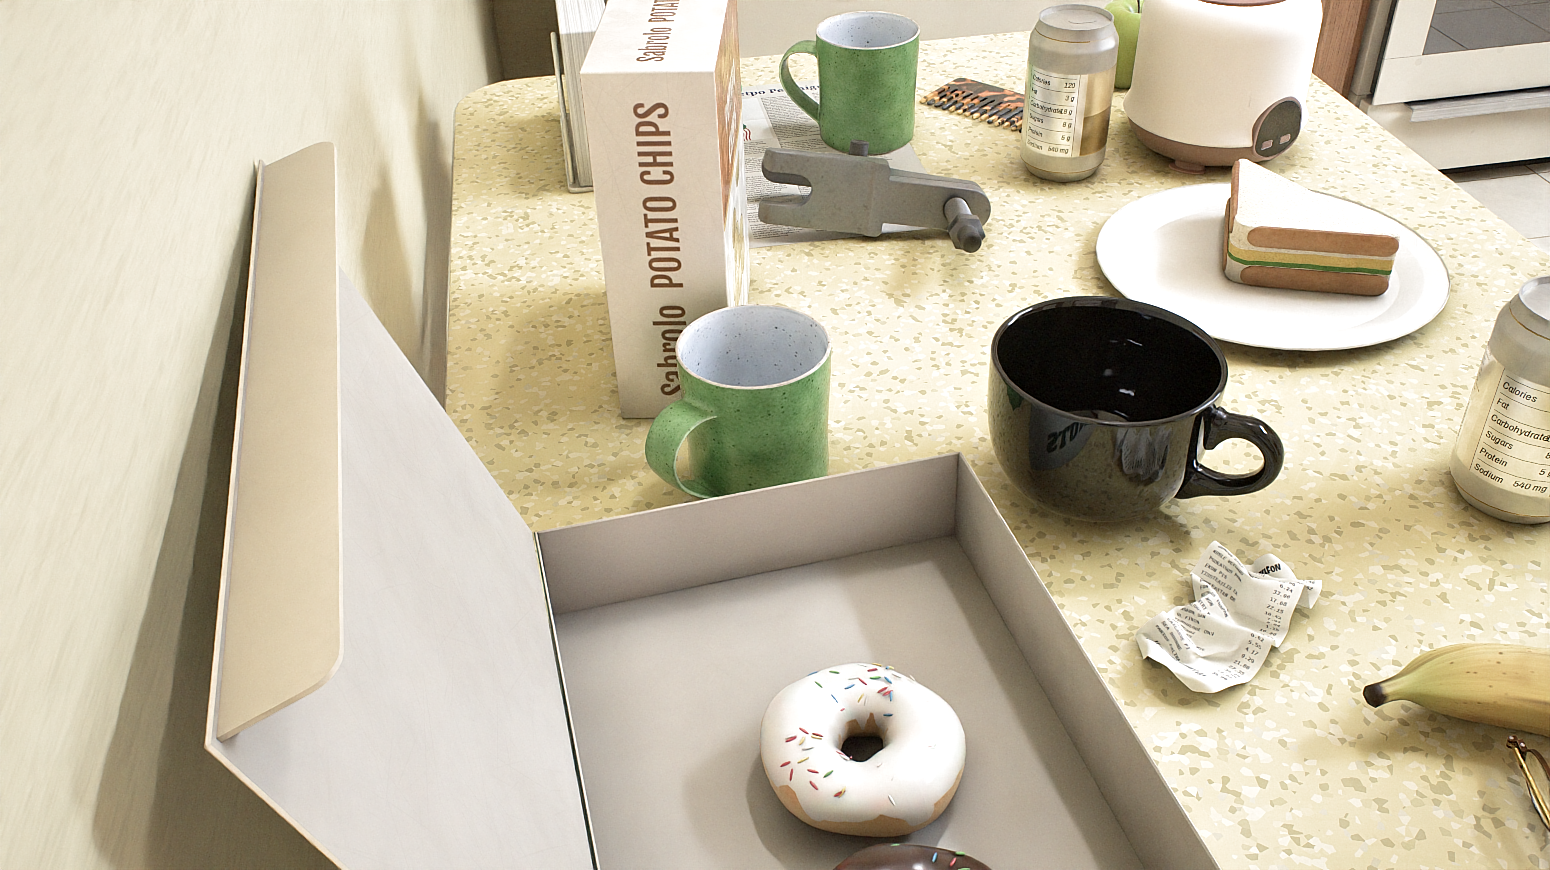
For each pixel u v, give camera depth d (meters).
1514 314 0.689
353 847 0.333
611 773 0.614
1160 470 0.695
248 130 0.523
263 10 0.579
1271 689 0.645
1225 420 0.703
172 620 0.365
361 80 0.831
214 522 0.414
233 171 0.492
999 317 0.915
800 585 0.709
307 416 0.379
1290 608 0.666
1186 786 0.602
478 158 1.137
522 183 1.097
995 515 0.667
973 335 0.899
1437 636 0.670
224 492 0.428
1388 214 1.014
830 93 1.102
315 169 0.504
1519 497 0.717
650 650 0.675
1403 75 2.443
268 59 0.576
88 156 0.348
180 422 0.394
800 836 0.584
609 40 0.738
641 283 0.777
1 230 0.291
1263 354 0.871
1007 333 0.746
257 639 0.315
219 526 0.418
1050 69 1.017
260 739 0.314
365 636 0.402
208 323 0.435
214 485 0.419
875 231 0.998
